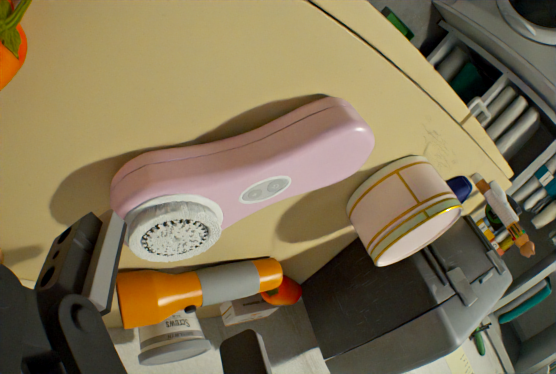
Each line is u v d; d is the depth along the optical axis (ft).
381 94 0.561
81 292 0.183
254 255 0.957
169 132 0.450
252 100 0.464
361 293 1.136
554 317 3.154
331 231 1.039
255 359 0.402
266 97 0.470
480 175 1.172
